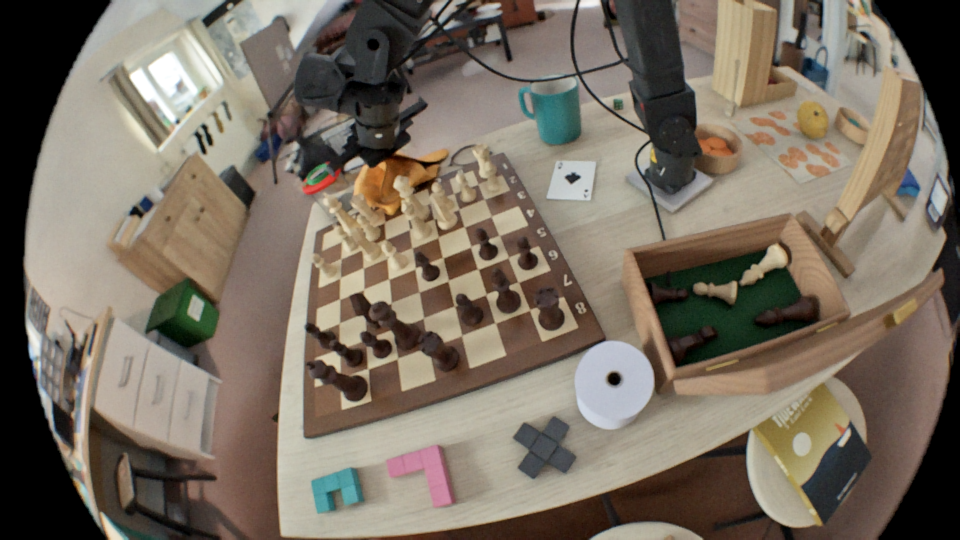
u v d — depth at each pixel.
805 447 0.378
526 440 0.285
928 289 0.084
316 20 2.738
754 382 0.116
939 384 0.386
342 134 2.235
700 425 0.259
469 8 2.450
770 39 0.382
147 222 1.286
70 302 0.825
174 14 1.657
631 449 0.266
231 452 1.154
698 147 0.334
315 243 0.534
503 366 0.331
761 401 0.251
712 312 0.308
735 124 0.469
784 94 0.482
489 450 0.298
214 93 2.389
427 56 2.689
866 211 0.308
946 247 0.488
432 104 2.475
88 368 0.632
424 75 2.964
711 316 0.306
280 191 2.368
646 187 0.421
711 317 0.305
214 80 2.428
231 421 1.251
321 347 0.398
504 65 2.622
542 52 2.631
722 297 0.303
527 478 0.275
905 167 0.234
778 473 0.389
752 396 0.256
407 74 3.133
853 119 0.392
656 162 0.390
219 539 0.887
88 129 0.946
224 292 1.830
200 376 1.257
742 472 0.724
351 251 0.494
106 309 0.795
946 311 0.506
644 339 0.304
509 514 0.259
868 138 0.184
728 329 0.293
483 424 0.314
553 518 0.810
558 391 0.315
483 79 2.535
